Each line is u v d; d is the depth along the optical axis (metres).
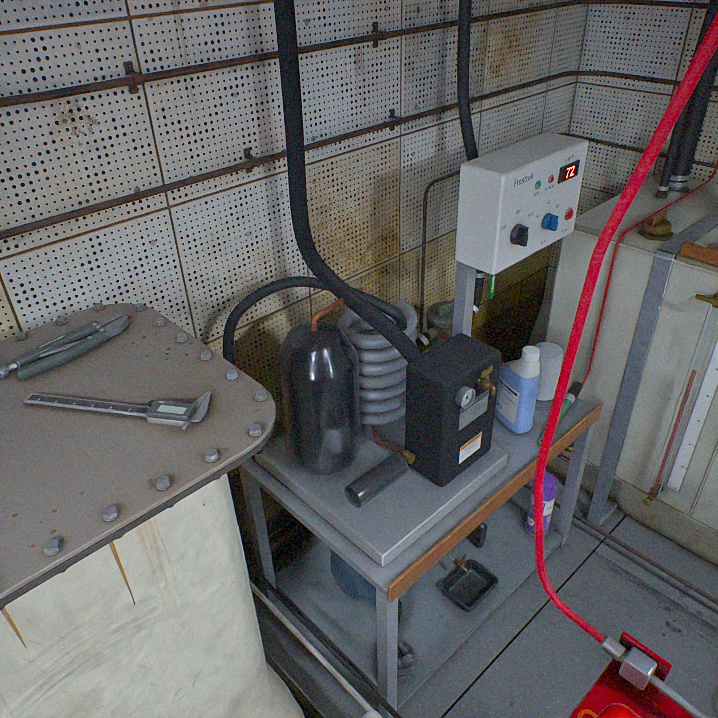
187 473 0.697
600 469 1.771
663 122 0.364
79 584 0.719
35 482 0.693
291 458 1.325
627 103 1.823
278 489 1.357
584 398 1.714
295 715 1.203
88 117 0.989
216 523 0.840
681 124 1.540
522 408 1.430
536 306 2.318
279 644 1.599
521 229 1.203
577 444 1.608
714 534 1.706
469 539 1.790
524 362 1.375
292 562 1.744
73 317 0.990
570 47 1.812
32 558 0.608
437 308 1.602
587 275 0.454
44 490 0.683
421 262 1.704
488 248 1.210
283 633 1.624
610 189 1.967
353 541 1.227
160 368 0.867
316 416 1.220
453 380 1.159
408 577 1.161
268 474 1.395
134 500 0.667
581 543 1.827
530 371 1.373
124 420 0.777
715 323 1.368
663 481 1.588
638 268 1.446
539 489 0.594
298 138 1.146
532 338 2.371
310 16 1.190
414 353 1.214
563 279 1.607
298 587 1.678
